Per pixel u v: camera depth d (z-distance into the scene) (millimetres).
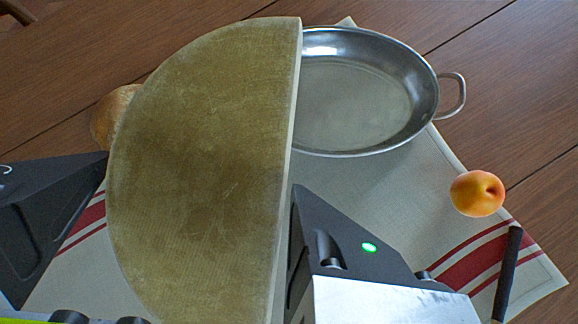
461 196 296
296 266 95
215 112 111
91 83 418
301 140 364
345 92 376
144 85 112
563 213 320
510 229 311
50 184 89
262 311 112
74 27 447
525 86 362
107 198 113
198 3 440
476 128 353
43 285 346
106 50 431
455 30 391
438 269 315
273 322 315
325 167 355
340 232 99
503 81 366
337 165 355
